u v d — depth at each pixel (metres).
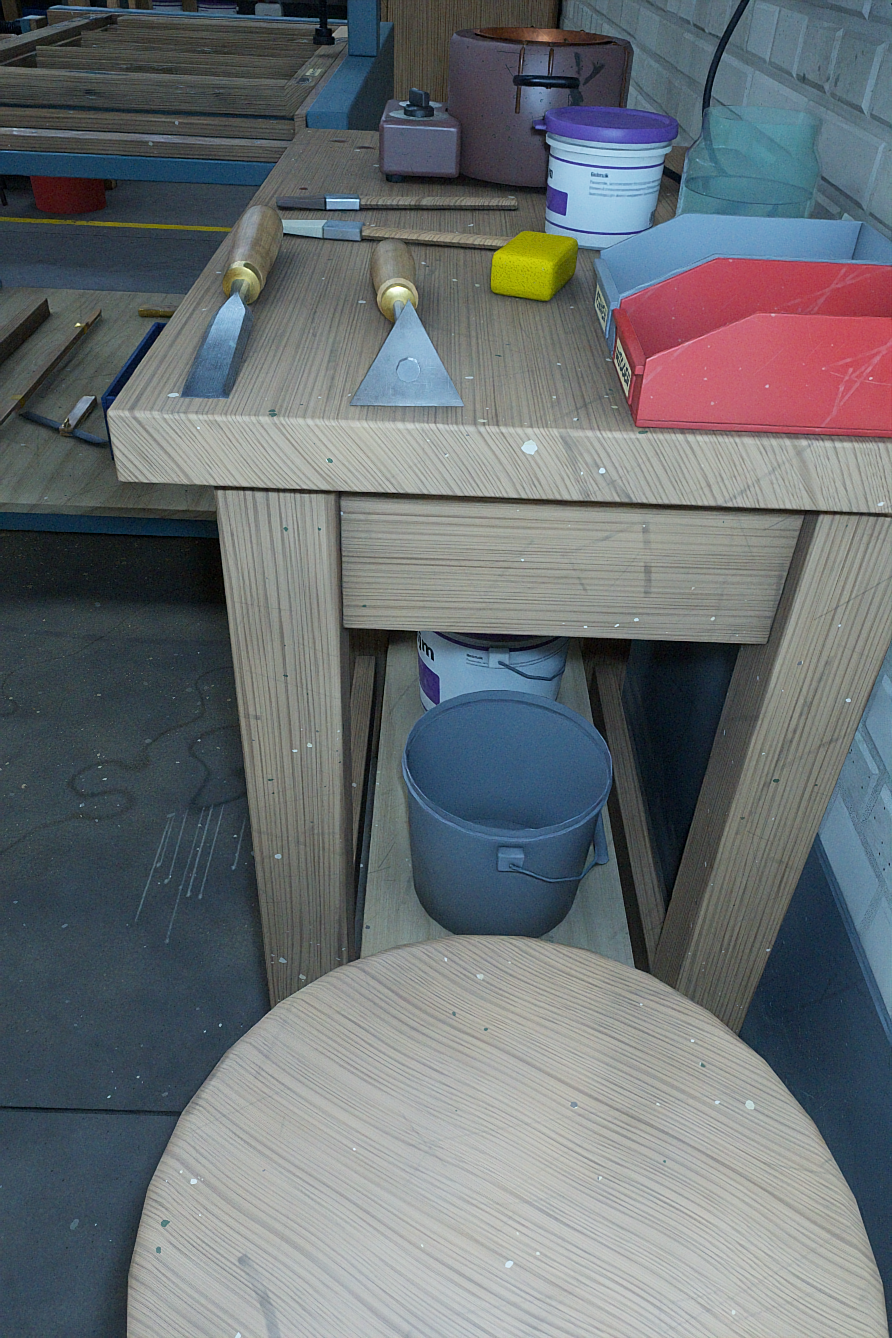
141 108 1.513
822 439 0.509
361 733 1.315
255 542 0.591
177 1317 0.397
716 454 0.511
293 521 0.582
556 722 1.067
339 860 0.760
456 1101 0.475
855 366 0.490
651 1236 0.430
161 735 1.594
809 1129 0.470
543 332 0.619
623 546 0.613
